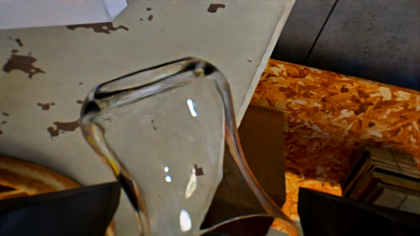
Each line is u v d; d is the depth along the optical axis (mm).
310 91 1075
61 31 204
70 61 214
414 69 1284
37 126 241
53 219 106
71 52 211
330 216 126
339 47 1252
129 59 212
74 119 237
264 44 203
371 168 1107
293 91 1078
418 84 1316
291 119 1134
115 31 203
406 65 1277
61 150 251
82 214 121
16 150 252
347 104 1093
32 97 229
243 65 211
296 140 1177
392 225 96
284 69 1038
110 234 280
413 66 1278
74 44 208
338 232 121
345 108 1102
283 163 944
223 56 208
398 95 1067
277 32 201
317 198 136
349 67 1292
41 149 251
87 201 123
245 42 203
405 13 1176
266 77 1056
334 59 1278
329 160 1215
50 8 173
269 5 191
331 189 1283
